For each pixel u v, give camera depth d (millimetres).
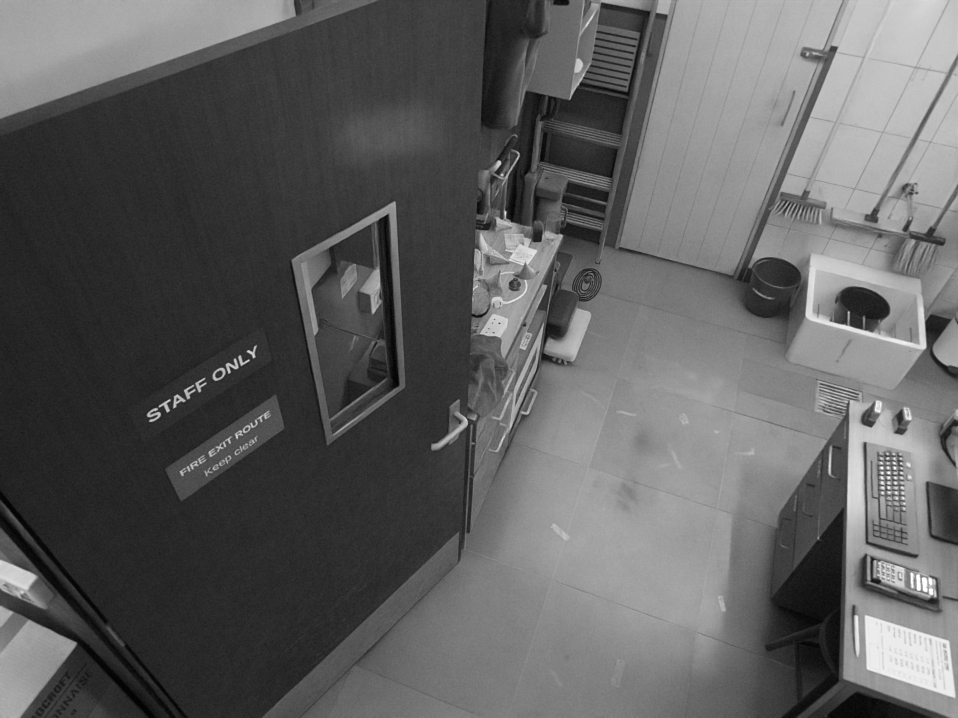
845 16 2979
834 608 2605
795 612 2745
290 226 1202
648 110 3548
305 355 1413
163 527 1364
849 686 1855
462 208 1553
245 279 1189
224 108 992
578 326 3599
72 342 1007
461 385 2006
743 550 2912
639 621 2695
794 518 2719
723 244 3916
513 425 3132
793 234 3733
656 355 3625
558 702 2489
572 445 3227
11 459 1032
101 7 1032
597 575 2812
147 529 1333
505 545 2882
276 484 1575
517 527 2938
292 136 1106
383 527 2114
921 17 2889
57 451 1086
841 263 3707
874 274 3659
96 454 1146
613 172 3820
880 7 2914
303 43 1033
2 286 891
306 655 2183
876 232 3569
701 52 3275
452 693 2494
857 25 2986
